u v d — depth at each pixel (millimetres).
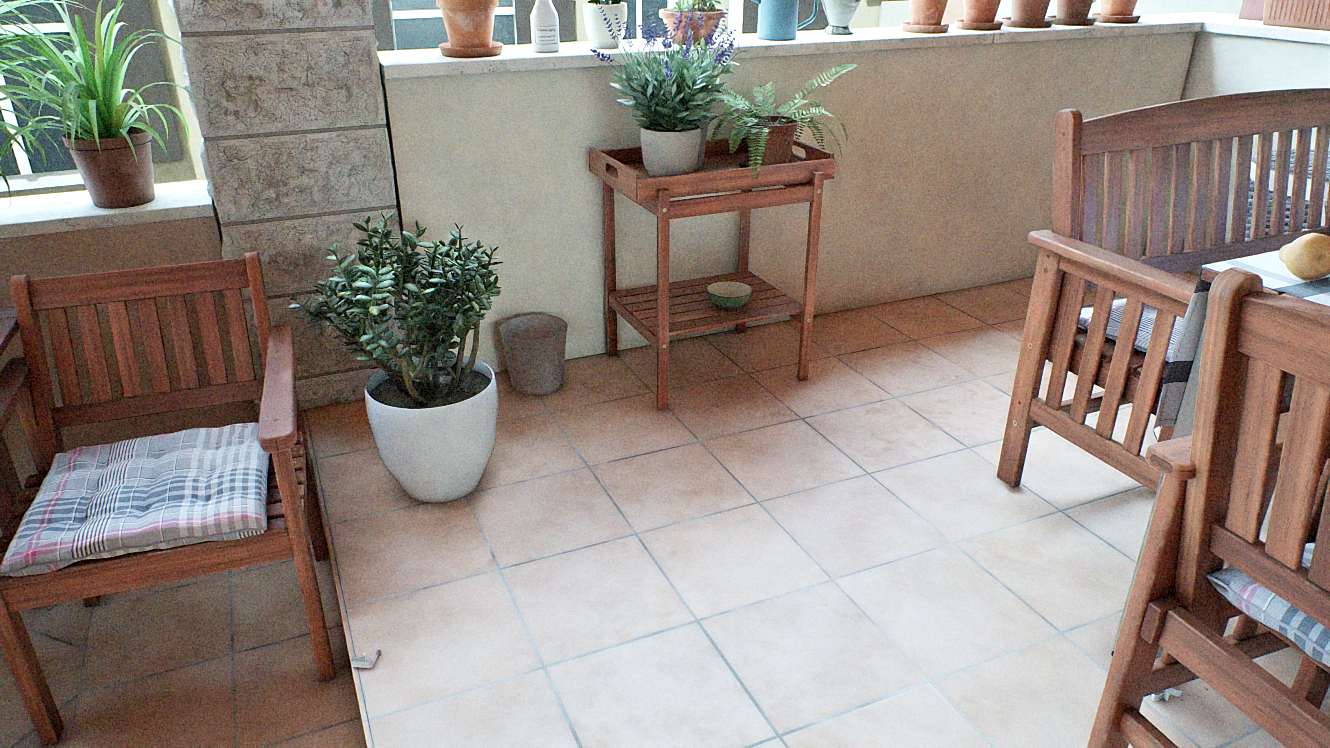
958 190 3327
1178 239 2169
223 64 2228
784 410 2642
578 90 2616
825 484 2290
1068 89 3343
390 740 1569
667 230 2415
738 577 1963
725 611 1865
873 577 1962
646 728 1592
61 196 2466
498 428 2548
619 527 2126
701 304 2767
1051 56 3251
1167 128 2073
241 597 2340
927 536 2094
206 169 2331
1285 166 2263
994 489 2270
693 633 1807
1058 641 1786
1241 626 1415
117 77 2241
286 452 1820
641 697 1657
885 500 2226
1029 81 3256
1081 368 2016
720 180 2444
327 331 2580
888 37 2952
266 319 2217
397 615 1855
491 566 1997
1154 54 3443
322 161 2399
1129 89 3463
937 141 3200
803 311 2717
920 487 2278
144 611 2293
